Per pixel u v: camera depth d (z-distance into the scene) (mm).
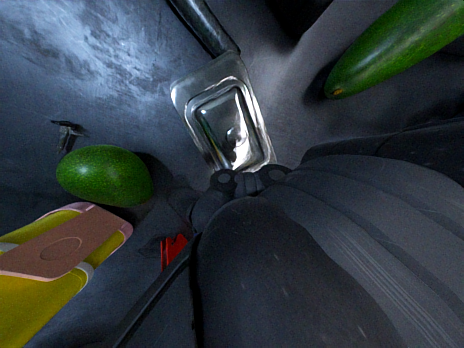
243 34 162
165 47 156
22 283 133
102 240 170
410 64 144
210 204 53
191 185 211
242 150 151
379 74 144
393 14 138
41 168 179
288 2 146
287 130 204
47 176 183
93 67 156
